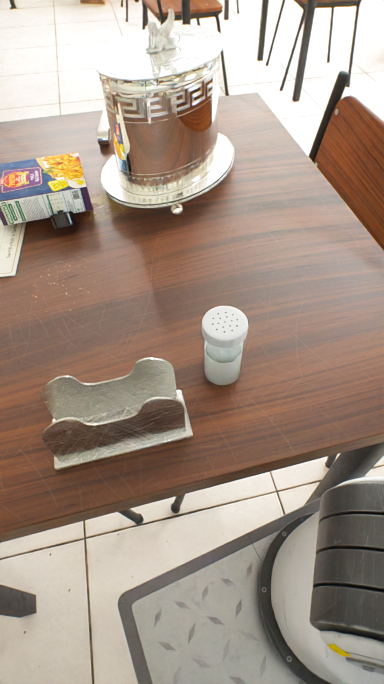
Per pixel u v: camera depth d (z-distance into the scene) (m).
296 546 0.394
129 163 0.568
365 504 0.279
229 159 0.659
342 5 2.346
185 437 0.404
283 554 0.408
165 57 0.513
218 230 0.603
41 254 0.572
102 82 0.502
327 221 0.615
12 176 0.613
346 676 0.314
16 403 0.431
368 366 0.458
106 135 0.731
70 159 0.648
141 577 0.993
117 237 0.593
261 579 0.428
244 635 0.432
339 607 0.253
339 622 0.249
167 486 0.379
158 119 0.520
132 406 0.423
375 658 0.239
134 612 0.445
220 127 0.791
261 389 0.440
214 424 0.416
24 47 3.113
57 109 2.489
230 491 1.115
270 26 3.390
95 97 2.588
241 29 3.347
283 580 0.388
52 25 3.414
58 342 0.479
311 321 0.497
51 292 0.528
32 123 0.803
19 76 2.787
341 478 0.698
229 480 0.403
